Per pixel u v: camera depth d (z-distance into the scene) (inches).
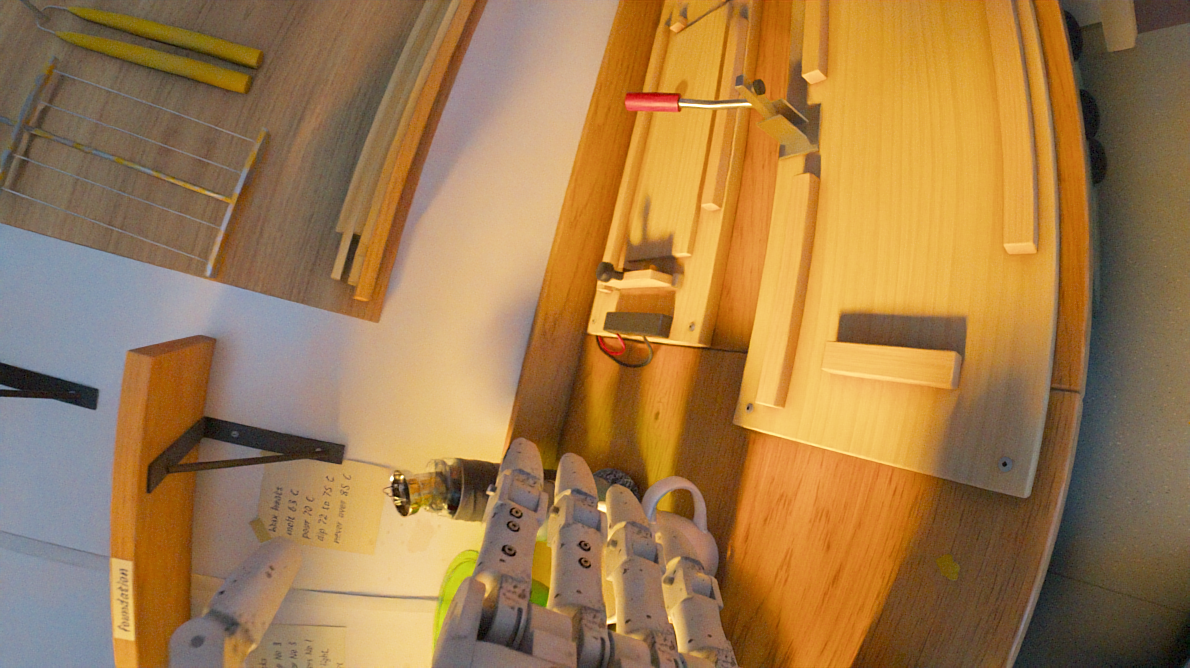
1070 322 7.01
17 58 10.41
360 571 20.39
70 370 13.54
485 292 22.96
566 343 24.38
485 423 23.34
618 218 22.14
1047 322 7.02
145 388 9.91
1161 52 20.56
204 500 16.72
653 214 20.08
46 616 12.34
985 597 7.19
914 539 9.03
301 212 17.78
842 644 9.62
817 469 11.94
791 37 15.05
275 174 17.05
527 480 5.37
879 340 10.55
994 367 7.89
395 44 18.93
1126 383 22.85
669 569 5.40
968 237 8.85
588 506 5.42
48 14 10.77
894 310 10.33
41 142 11.60
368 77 18.54
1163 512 18.60
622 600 4.48
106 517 14.30
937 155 9.76
